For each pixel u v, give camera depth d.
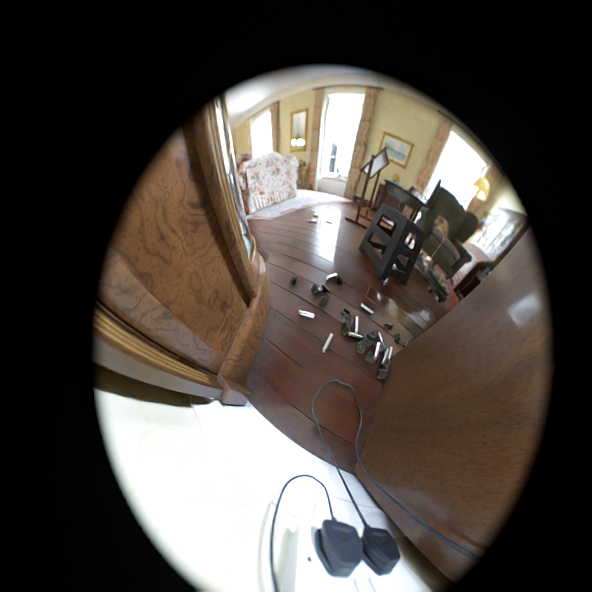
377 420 0.353
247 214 1.079
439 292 0.692
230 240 0.128
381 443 0.268
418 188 1.112
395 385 0.346
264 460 0.149
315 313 0.497
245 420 0.221
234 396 0.216
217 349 0.180
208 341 0.151
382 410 0.354
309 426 0.348
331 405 0.381
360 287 0.602
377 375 0.438
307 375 0.405
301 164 1.813
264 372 0.386
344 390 0.403
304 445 0.324
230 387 0.197
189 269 0.076
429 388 0.191
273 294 0.509
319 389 0.388
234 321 0.217
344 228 0.959
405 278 0.665
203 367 0.149
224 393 0.187
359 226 1.090
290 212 1.065
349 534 0.052
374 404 0.397
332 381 0.404
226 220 0.097
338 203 1.674
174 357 0.083
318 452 0.321
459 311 0.145
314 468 0.234
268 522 0.063
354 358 0.450
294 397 0.374
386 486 0.160
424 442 0.141
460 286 1.129
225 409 0.185
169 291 0.055
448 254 0.622
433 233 0.613
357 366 0.442
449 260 0.652
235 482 0.084
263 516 0.067
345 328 0.459
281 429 0.331
